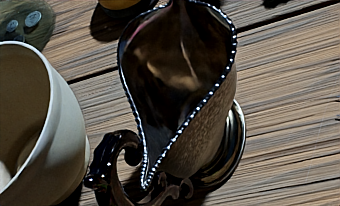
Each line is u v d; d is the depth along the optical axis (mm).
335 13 389
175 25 344
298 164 342
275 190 340
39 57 369
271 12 417
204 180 356
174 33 348
